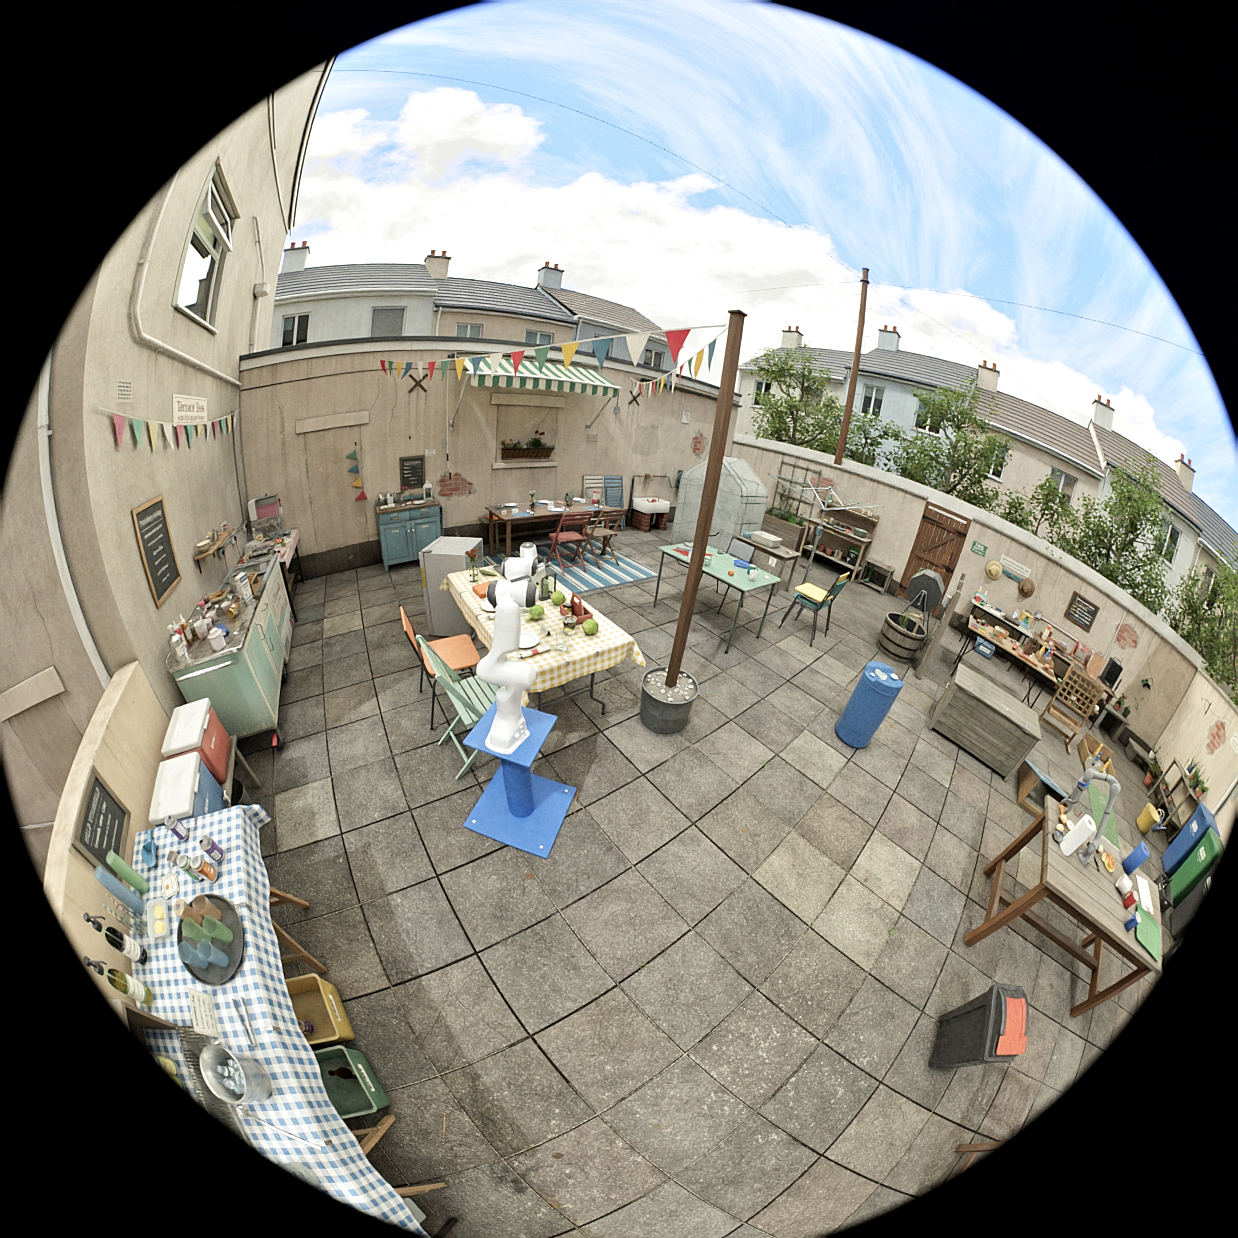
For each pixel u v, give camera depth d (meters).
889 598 6.094
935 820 2.017
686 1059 0.897
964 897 1.418
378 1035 0.741
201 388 1.441
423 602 3.962
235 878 0.649
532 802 1.971
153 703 0.953
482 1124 0.513
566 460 5.995
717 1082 0.785
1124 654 2.492
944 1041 0.624
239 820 0.836
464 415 4.589
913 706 3.254
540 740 1.661
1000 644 3.220
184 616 1.484
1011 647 3.206
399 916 1.297
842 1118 0.477
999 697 2.487
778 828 2.053
